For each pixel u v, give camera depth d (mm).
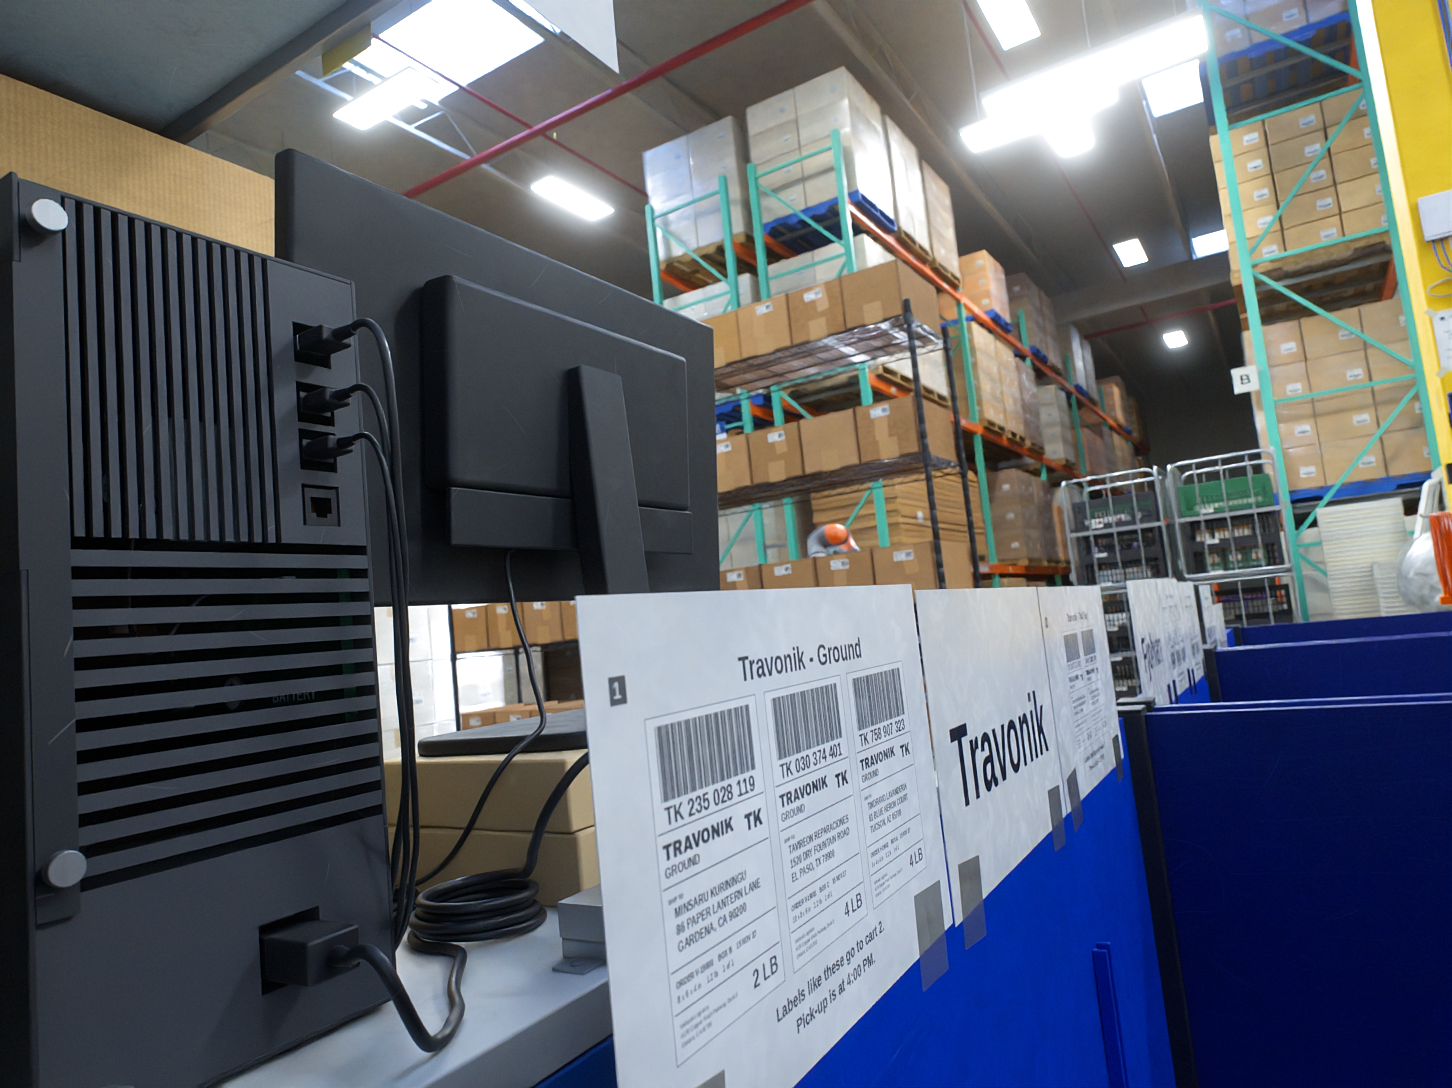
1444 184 3564
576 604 344
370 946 418
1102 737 1128
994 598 814
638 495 885
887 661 589
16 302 385
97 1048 376
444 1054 428
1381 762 1137
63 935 371
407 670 469
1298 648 2263
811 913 461
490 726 839
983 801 711
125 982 387
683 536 947
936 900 602
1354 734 1152
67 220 397
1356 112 7271
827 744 501
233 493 557
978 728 726
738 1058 391
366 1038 456
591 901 543
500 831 684
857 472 3533
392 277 694
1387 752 1134
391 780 753
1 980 369
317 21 911
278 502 478
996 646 799
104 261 421
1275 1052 1184
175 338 443
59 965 369
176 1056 400
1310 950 1168
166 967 402
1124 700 1381
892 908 543
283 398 488
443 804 718
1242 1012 1205
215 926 421
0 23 871
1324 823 1165
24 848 362
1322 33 7593
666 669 386
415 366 708
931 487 3210
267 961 436
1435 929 1104
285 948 429
